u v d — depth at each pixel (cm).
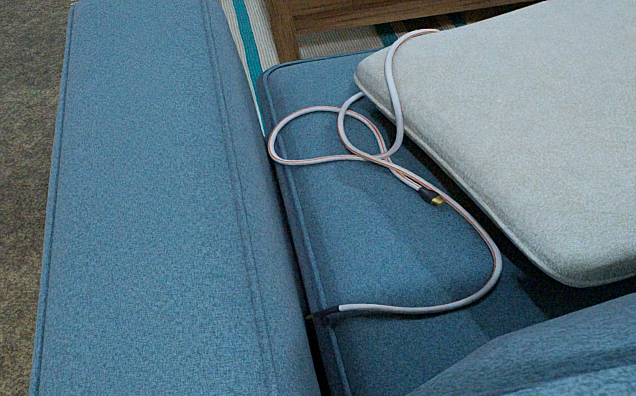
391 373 54.0
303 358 43.0
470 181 59.5
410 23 159.8
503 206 56.0
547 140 57.1
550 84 60.6
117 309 41.5
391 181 68.8
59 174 52.5
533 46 64.9
